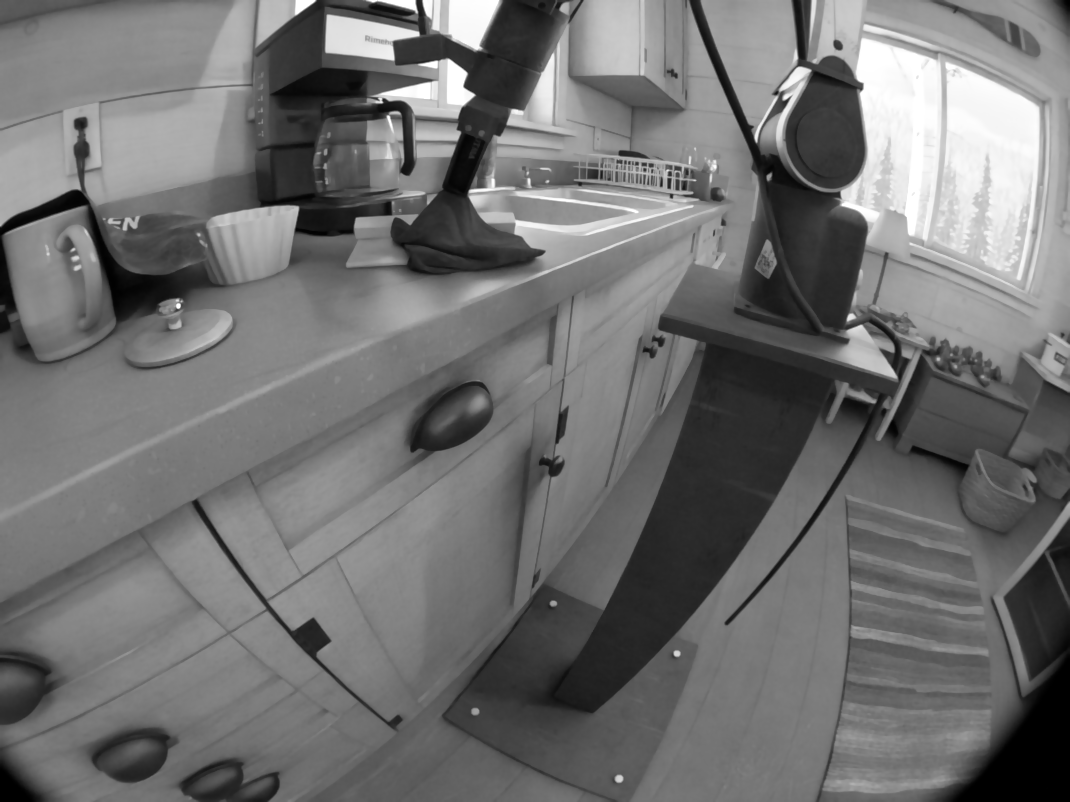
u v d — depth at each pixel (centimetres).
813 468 122.9
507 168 122.1
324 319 23.5
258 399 16.0
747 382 24.0
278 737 24.8
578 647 73.7
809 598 73.7
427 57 26.1
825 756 29.8
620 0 111.9
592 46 126.9
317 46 37.0
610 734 52.0
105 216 41.5
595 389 68.7
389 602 35.9
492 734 53.8
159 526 14.9
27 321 13.9
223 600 18.7
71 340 16.7
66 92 28.8
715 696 56.1
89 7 24.6
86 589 11.0
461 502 40.4
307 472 24.2
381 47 42.5
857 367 16.7
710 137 176.7
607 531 108.9
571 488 76.4
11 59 17.0
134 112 40.8
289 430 17.8
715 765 39.6
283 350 19.6
